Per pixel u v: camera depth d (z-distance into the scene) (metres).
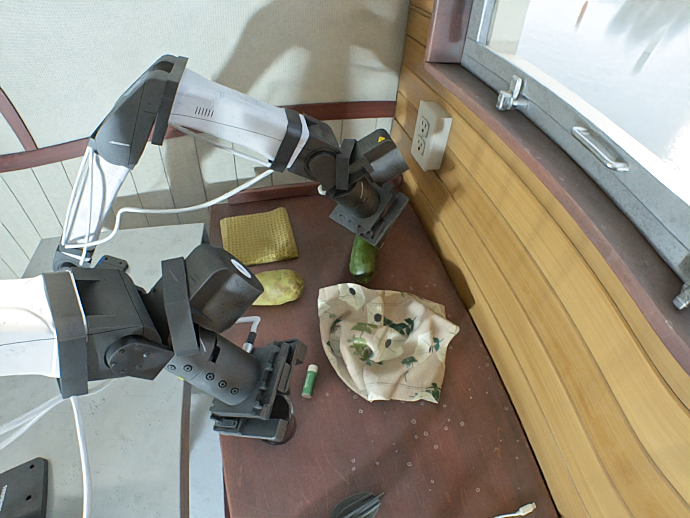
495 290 0.564
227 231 0.736
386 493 0.441
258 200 0.814
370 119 0.854
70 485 0.387
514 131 0.381
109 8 0.516
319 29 0.663
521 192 0.467
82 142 0.681
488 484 0.448
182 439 0.465
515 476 0.454
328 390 0.540
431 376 0.558
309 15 0.635
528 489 0.439
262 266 0.691
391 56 0.741
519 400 0.519
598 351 0.356
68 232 0.453
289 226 0.754
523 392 0.508
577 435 0.388
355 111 0.822
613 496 0.326
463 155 0.595
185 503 0.420
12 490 0.369
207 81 0.391
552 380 0.441
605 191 0.315
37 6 0.489
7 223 0.758
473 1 0.444
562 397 0.420
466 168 0.600
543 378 0.460
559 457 0.421
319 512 0.419
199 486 0.911
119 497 0.387
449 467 0.467
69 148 0.679
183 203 0.896
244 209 0.795
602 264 0.343
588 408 0.371
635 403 0.301
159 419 0.473
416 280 0.693
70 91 0.597
